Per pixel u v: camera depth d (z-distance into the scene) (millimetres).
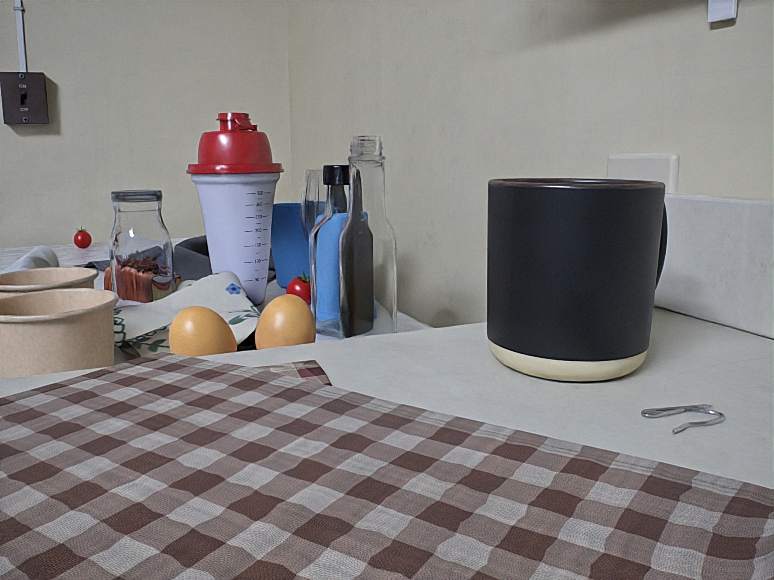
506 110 626
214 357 335
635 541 169
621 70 481
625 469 209
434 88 758
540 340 289
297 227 727
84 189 1222
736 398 273
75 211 1223
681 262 419
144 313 568
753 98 382
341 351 345
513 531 175
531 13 575
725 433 238
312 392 277
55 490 193
